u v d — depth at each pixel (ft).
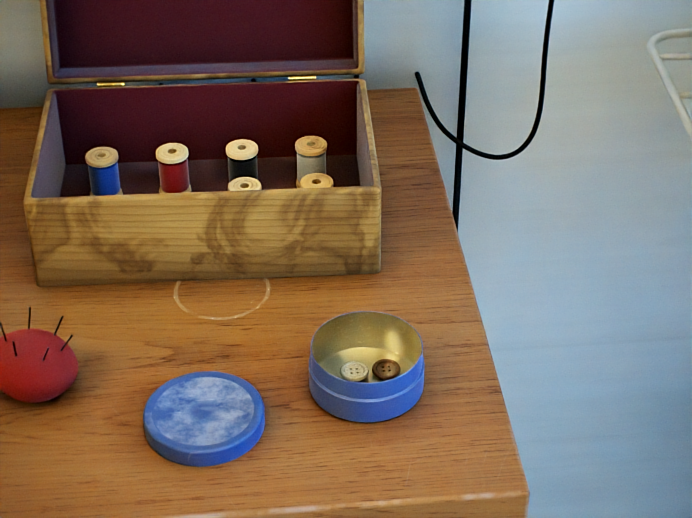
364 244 3.755
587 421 5.710
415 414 3.369
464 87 4.617
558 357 5.491
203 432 3.257
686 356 5.555
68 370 3.366
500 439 3.301
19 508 3.125
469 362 3.522
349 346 3.550
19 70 4.534
